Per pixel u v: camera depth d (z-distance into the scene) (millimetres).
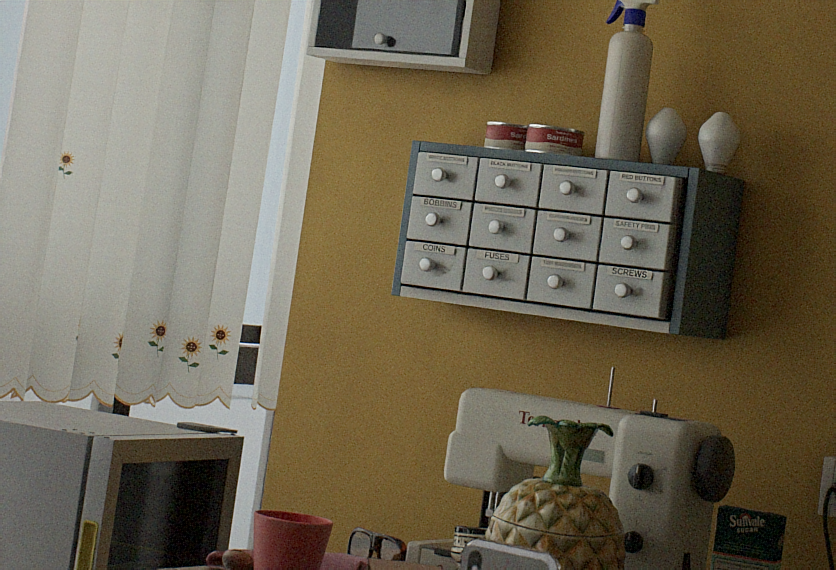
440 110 3562
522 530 2763
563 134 3296
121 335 4682
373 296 3563
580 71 3449
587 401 3345
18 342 4419
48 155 4468
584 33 3457
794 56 3277
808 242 3216
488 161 3294
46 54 4490
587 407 3008
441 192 3324
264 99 5114
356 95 3646
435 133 3559
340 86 3664
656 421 2933
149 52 4745
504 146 3352
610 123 3257
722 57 3335
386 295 3551
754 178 3275
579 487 2814
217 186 4960
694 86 3349
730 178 3237
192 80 4863
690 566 2915
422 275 3315
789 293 3217
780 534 3039
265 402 5216
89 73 4614
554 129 3295
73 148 4595
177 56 4869
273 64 5125
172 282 4821
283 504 3578
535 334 3408
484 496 3223
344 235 3610
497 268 3255
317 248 3632
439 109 3563
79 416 4111
